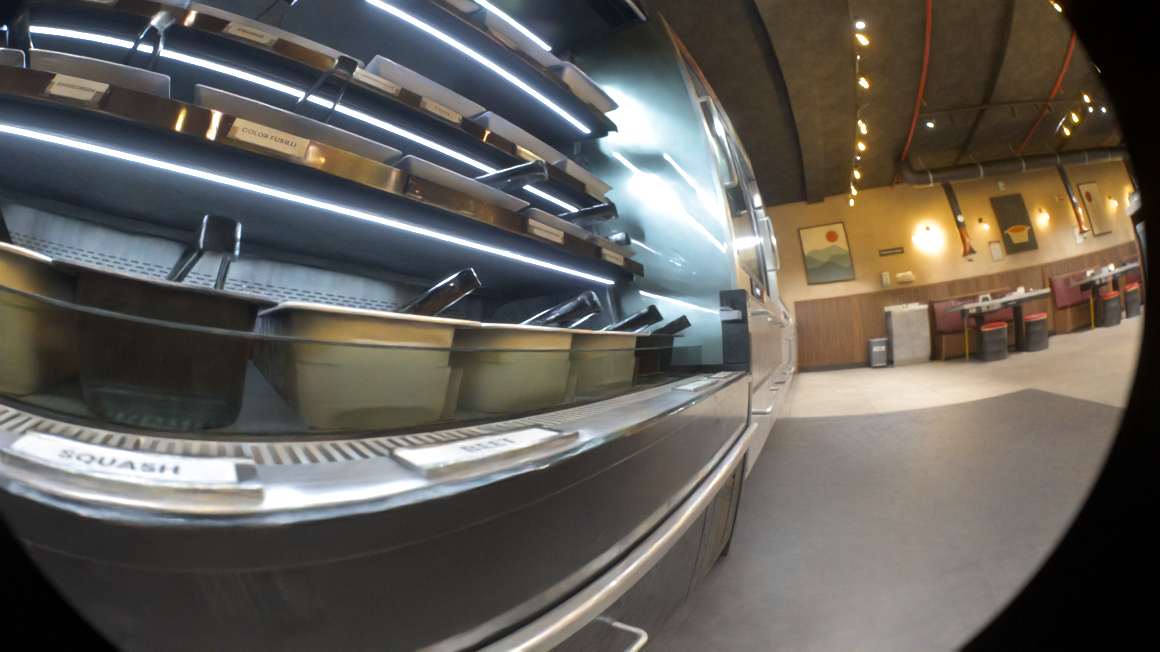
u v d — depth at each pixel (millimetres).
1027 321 1252
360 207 358
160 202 329
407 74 453
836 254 4060
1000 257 2122
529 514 138
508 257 667
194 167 227
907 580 165
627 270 728
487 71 722
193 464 71
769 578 371
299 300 709
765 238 1932
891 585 180
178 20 184
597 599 139
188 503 51
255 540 54
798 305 4351
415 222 411
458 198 419
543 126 990
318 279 753
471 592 102
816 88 2184
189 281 543
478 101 887
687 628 283
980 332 1902
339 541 72
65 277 95
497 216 469
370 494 96
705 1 1582
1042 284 1448
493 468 139
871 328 3532
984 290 2304
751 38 1831
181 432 101
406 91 466
